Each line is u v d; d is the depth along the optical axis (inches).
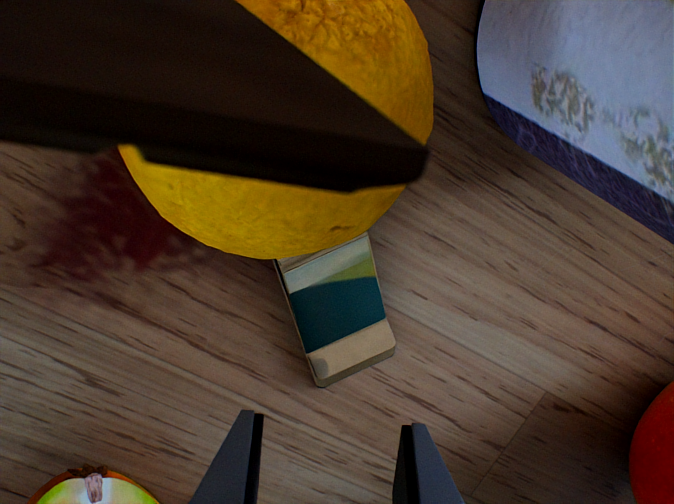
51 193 10.36
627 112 8.82
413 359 12.64
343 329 11.99
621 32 8.95
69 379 11.20
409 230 11.92
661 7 8.64
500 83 10.81
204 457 12.16
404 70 8.72
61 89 3.18
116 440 11.68
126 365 11.36
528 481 14.06
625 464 14.57
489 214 12.21
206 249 11.16
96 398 11.39
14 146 10.06
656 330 13.80
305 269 11.27
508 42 10.50
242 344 11.75
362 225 9.28
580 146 9.71
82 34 3.94
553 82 9.81
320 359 12.03
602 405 13.99
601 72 9.12
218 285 11.37
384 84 8.58
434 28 11.08
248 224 8.78
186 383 11.70
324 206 8.79
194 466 12.16
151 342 11.36
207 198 8.63
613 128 9.05
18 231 10.39
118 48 3.88
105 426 11.56
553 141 10.25
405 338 12.48
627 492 14.79
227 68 4.07
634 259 13.21
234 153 3.46
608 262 13.09
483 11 10.94
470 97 11.54
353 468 12.97
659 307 13.66
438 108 11.45
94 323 11.05
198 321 11.46
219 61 4.16
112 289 10.97
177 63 3.91
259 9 8.24
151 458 11.92
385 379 12.61
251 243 9.03
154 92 3.41
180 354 11.54
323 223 8.94
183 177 8.57
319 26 8.30
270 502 12.73
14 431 11.21
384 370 12.56
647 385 14.13
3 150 10.04
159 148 3.40
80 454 11.59
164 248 10.97
